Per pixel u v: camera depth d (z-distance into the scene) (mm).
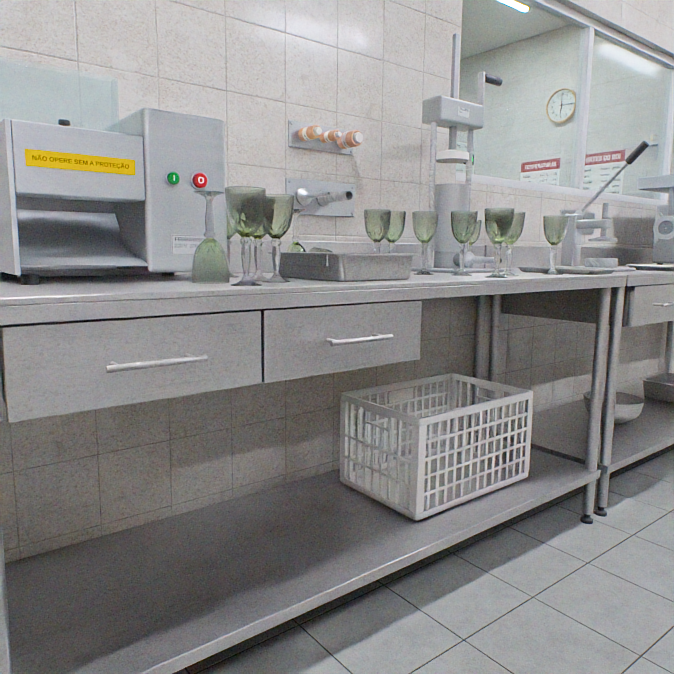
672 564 1812
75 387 904
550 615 1551
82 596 1281
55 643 1128
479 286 1476
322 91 1842
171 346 994
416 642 1438
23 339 851
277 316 1120
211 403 1732
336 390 2028
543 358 2817
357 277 1331
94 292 933
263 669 1340
